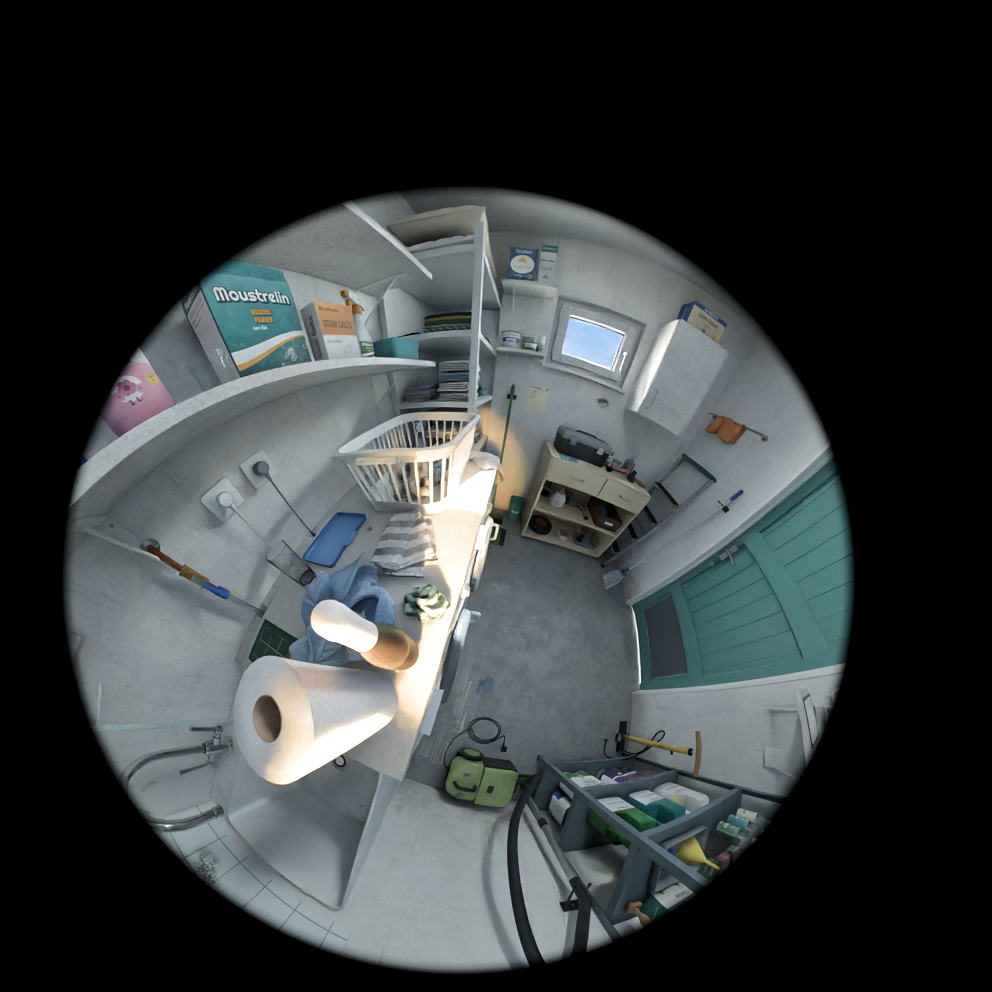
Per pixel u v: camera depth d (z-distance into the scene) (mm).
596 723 858
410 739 250
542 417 998
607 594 1399
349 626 130
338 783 358
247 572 316
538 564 1556
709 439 389
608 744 756
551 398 848
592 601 1365
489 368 779
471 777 609
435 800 571
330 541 487
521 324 461
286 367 103
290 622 352
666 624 874
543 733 871
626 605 1336
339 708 131
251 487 267
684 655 643
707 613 545
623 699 916
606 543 1410
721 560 477
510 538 1709
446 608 377
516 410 1015
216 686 205
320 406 346
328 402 362
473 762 693
